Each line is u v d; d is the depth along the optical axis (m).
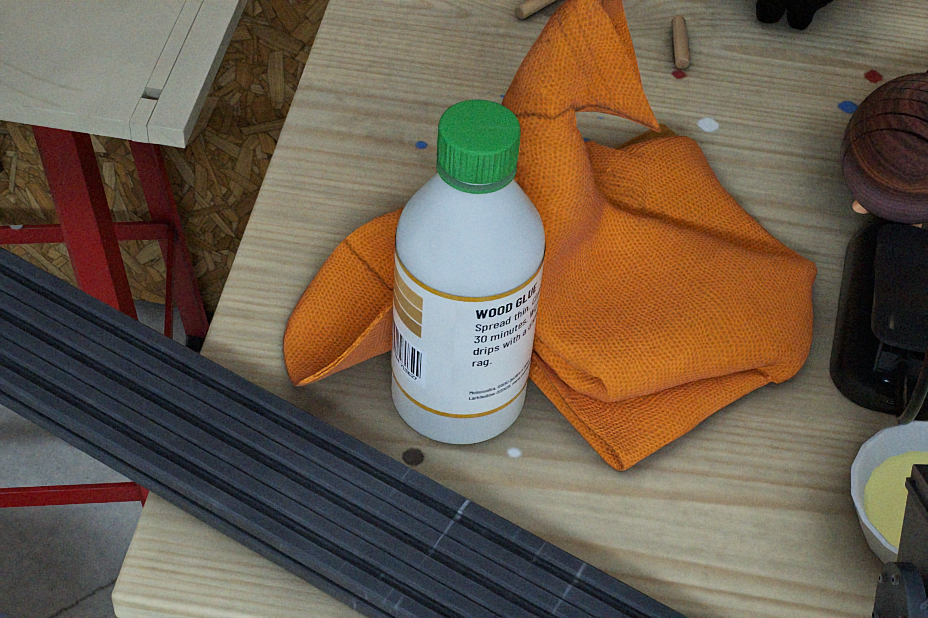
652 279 0.721
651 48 0.885
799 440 0.705
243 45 1.487
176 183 1.638
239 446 0.665
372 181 0.801
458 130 0.589
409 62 0.865
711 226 0.768
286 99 1.528
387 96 0.845
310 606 0.636
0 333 0.696
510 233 0.612
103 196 1.173
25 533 1.588
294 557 0.633
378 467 0.659
